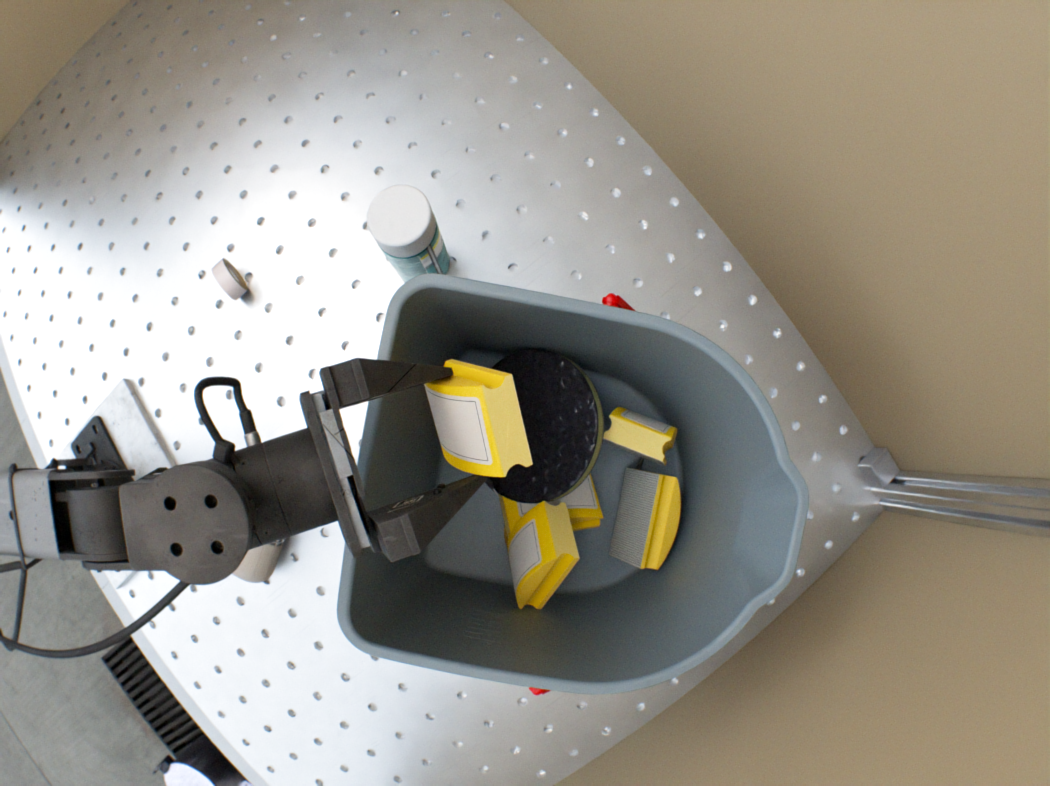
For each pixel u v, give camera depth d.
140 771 1.440
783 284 0.716
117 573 0.687
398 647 0.465
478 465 0.443
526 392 0.649
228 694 0.696
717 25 0.478
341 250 0.745
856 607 0.609
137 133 0.747
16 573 1.471
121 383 0.707
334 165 0.752
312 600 0.713
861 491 0.748
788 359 0.756
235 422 0.725
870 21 0.324
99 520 0.307
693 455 0.687
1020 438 0.444
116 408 0.704
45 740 1.410
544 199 0.758
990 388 0.458
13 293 0.721
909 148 0.384
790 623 0.692
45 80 0.733
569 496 0.664
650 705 0.718
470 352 0.737
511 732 0.709
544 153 0.763
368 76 0.763
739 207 0.686
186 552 0.267
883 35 0.324
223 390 0.727
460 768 0.703
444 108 0.763
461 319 0.585
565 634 0.576
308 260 0.743
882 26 0.318
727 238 0.764
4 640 0.271
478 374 0.457
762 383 0.752
